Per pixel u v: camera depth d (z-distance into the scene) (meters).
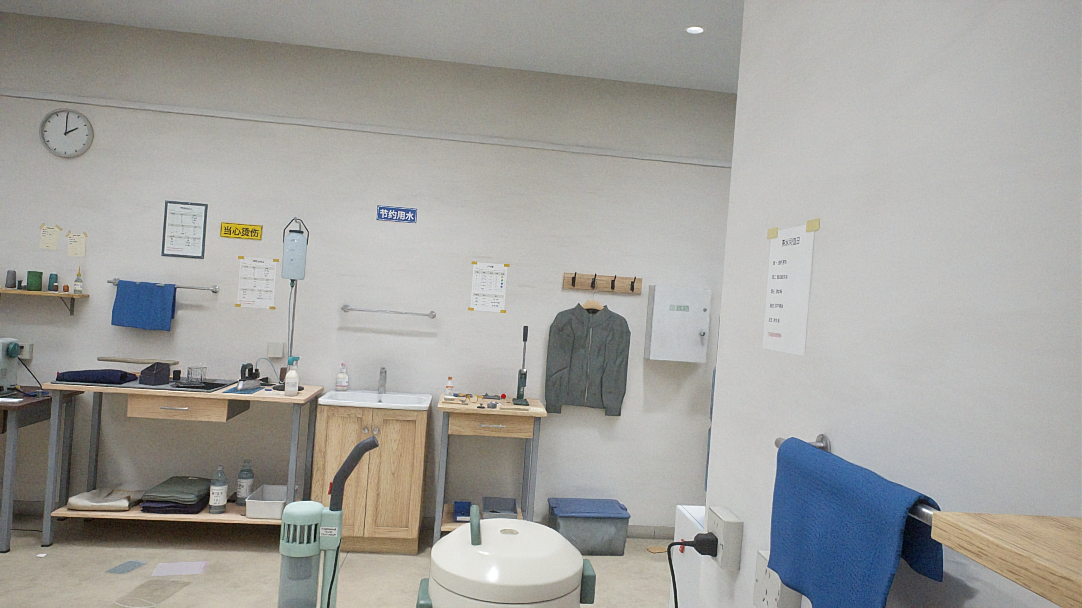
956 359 0.713
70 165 3.994
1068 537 0.404
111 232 4.024
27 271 3.890
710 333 4.423
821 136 1.033
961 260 0.717
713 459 1.374
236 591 3.224
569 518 3.980
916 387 0.773
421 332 4.225
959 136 0.734
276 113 4.114
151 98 4.037
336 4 3.484
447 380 4.247
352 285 4.177
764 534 1.124
